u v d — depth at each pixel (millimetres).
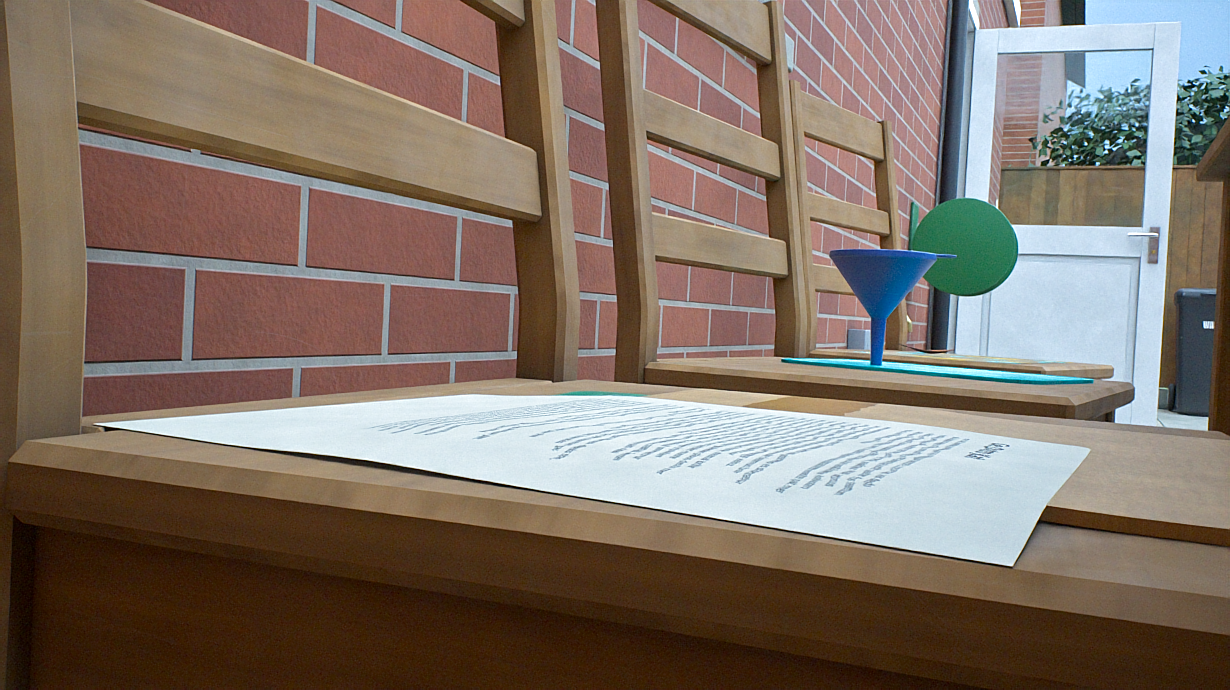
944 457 326
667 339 1585
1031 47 4963
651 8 1453
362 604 273
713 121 1187
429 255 996
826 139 1900
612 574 232
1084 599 198
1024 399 808
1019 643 200
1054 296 4942
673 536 229
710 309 1761
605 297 1369
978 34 5042
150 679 300
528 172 662
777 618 218
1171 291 7566
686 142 1125
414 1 953
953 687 218
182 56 390
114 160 672
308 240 842
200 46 399
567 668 251
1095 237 4876
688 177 1627
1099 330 4879
